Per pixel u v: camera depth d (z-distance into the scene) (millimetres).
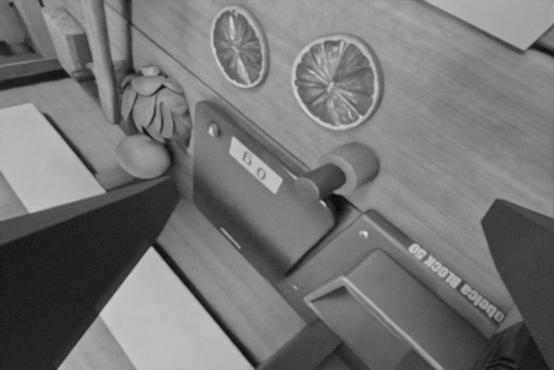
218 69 246
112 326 371
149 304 394
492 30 110
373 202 202
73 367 373
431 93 138
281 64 194
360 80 156
